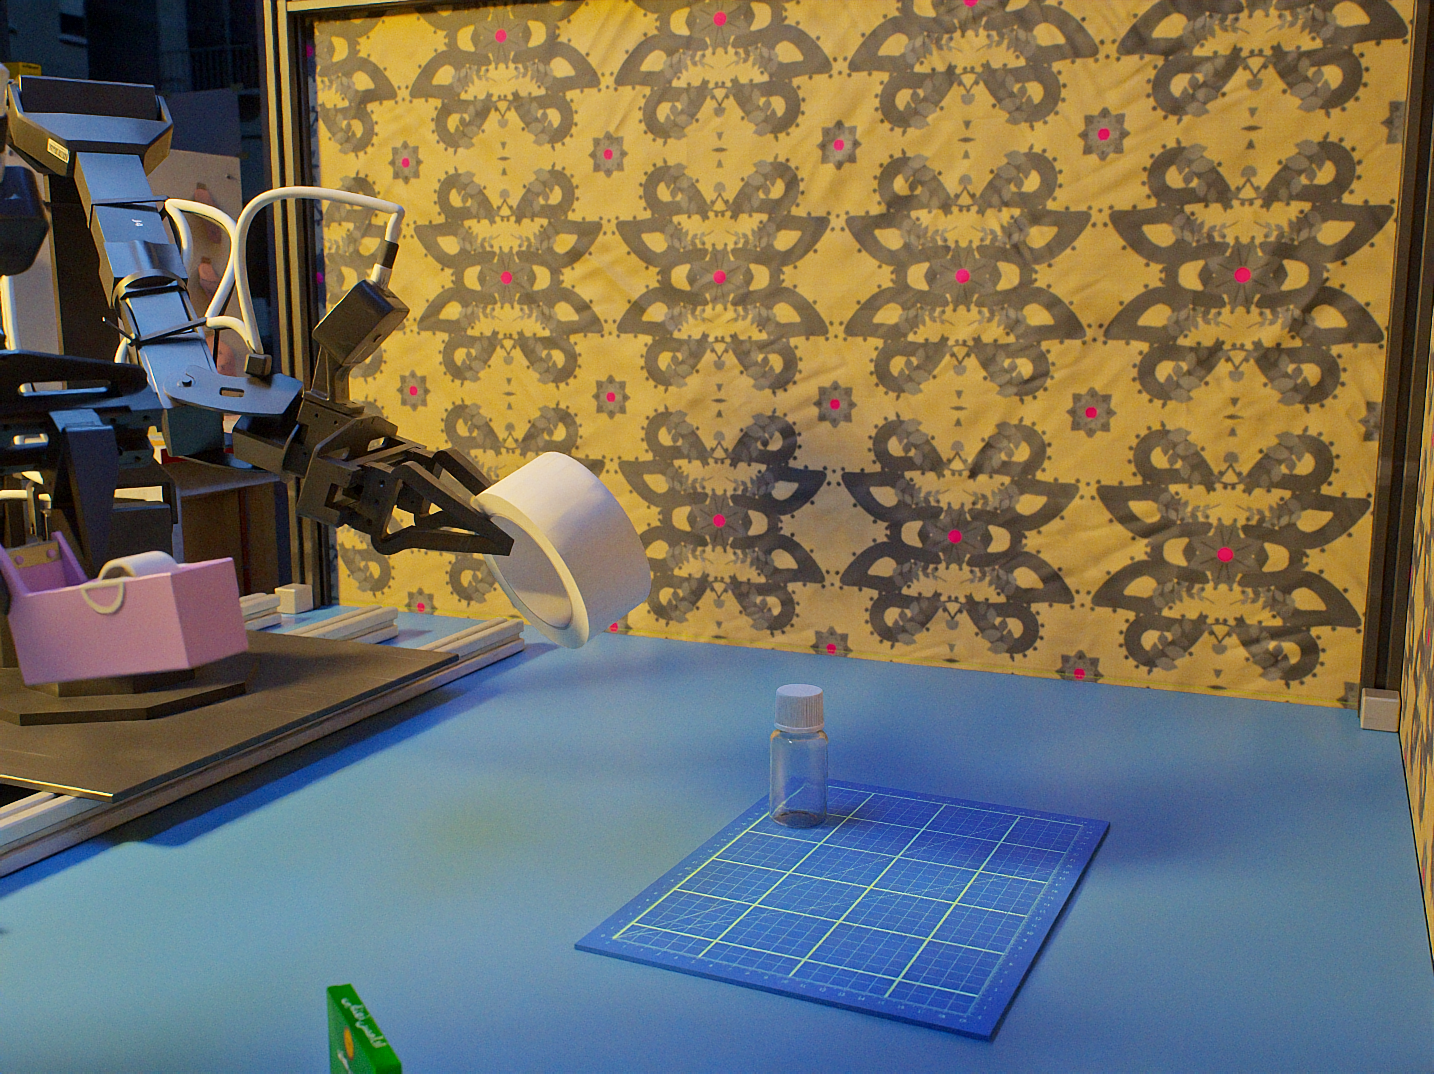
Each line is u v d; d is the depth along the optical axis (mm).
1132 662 1250
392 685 1130
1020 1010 684
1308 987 708
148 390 664
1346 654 1181
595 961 734
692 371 1369
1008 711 1177
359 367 1518
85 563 598
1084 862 855
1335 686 1188
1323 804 963
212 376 853
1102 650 1258
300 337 1505
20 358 623
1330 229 1136
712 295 1349
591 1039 657
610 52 1351
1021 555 1273
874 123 1264
